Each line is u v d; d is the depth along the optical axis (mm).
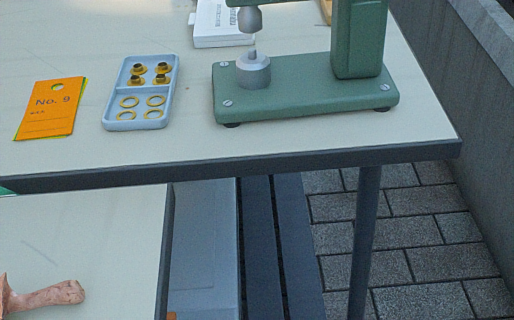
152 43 627
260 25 476
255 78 499
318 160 472
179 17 673
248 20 467
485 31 1156
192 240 930
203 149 477
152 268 381
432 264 1232
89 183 472
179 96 542
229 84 517
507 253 1159
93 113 527
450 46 1384
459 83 1345
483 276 1202
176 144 484
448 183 1429
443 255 1249
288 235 1160
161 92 543
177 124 507
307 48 600
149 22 667
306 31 629
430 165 1481
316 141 477
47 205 434
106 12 695
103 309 357
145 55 583
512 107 1084
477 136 1264
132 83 553
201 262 893
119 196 438
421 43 1609
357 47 484
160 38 635
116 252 394
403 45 594
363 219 656
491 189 1212
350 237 1305
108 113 512
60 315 356
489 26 1142
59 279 378
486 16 1156
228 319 866
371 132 483
